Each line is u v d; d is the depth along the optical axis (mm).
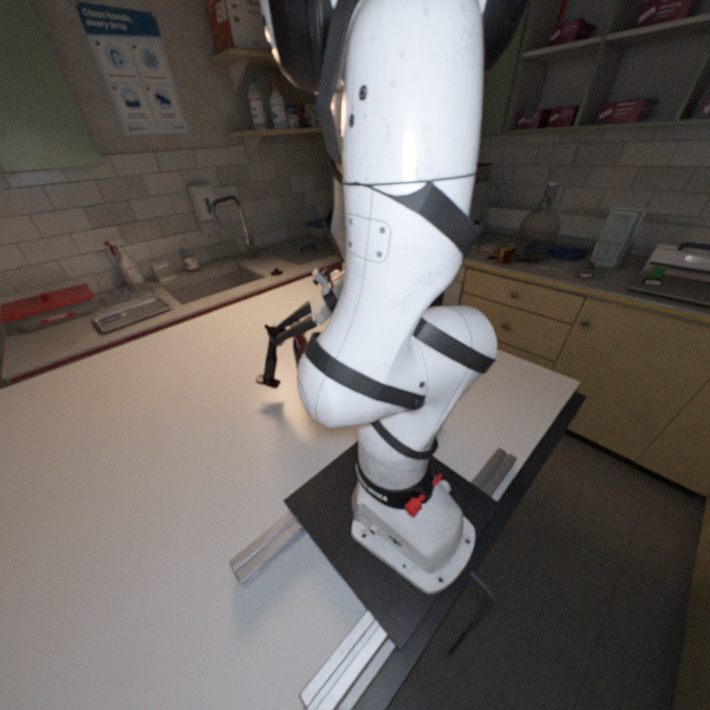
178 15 1380
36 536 599
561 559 1291
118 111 1379
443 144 201
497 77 1471
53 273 1454
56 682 431
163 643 459
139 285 1576
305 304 778
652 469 1482
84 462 737
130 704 410
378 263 250
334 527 537
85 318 1366
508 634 1110
